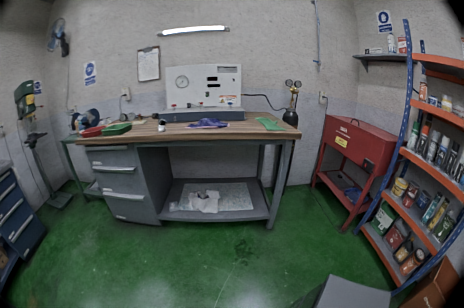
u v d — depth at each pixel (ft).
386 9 1.347
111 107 4.161
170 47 3.579
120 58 3.531
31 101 2.110
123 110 4.244
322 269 2.414
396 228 1.786
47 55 2.678
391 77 2.407
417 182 1.760
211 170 5.246
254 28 3.426
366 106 3.823
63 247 2.192
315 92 4.218
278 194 3.282
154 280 2.343
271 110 4.464
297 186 5.571
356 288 0.863
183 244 3.378
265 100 4.336
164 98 4.198
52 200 3.542
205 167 5.191
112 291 1.773
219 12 3.192
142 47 3.483
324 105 4.392
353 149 3.182
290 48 3.661
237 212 3.751
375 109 3.409
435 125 1.128
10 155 1.679
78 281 1.572
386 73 2.564
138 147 2.840
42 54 2.445
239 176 5.386
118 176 3.008
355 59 3.614
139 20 3.071
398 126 2.507
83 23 2.618
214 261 2.974
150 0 2.795
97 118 3.845
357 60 3.620
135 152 2.787
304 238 3.377
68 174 5.217
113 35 3.143
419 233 0.955
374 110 3.463
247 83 4.122
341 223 3.568
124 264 2.526
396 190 1.987
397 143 1.950
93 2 2.295
